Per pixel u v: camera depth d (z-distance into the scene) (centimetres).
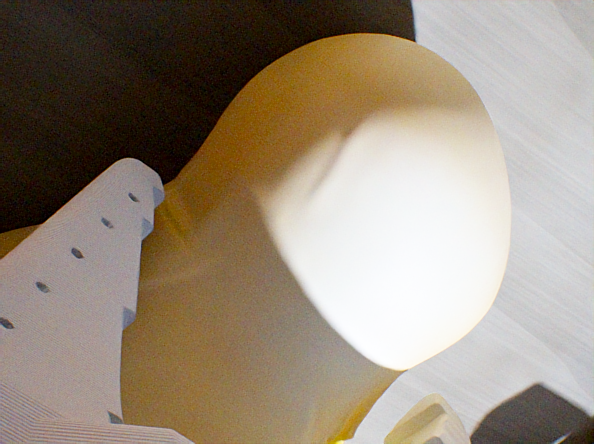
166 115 19.1
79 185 19.8
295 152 15.1
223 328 15.7
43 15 17.9
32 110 18.9
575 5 18.7
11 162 19.4
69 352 11.6
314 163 15.0
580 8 18.7
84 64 18.5
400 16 18.5
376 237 15.0
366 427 23.9
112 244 13.7
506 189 16.0
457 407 23.7
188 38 18.4
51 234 13.0
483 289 16.0
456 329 16.3
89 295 12.6
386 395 23.4
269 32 18.4
